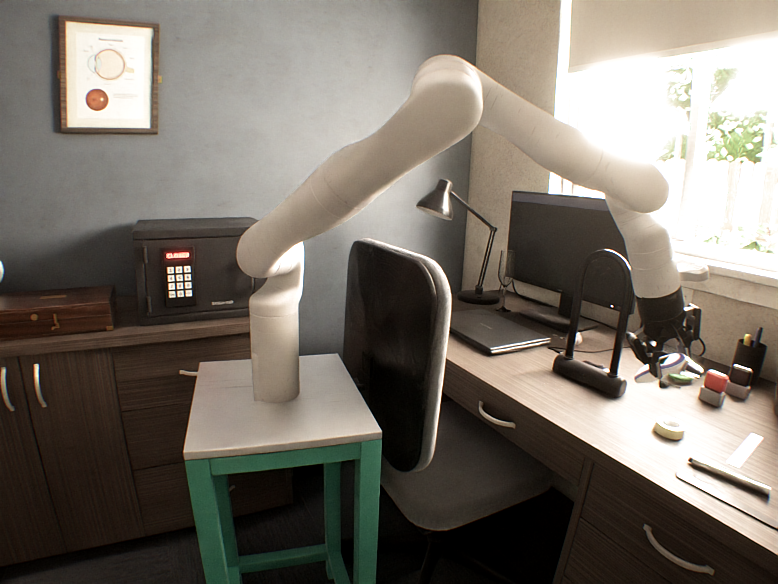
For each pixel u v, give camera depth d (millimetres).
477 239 2053
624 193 573
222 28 1423
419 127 528
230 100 1499
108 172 1361
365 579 824
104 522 1176
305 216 665
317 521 1479
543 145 562
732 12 1012
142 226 1221
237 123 1530
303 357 1051
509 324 1347
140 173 1413
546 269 1490
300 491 1633
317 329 1868
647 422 811
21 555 1072
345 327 1209
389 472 1084
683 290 1205
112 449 1151
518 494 1031
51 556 1175
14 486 1033
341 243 1833
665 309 637
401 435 921
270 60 1529
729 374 1023
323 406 824
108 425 1133
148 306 1162
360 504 773
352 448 742
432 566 1176
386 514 1534
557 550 1358
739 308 1065
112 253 1424
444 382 1175
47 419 1049
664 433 755
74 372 1063
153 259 1154
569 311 1464
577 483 791
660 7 1187
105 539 1186
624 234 641
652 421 814
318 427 750
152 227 1200
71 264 1365
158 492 1242
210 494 678
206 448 663
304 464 720
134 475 1196
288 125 1620
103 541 1184
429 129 528
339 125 1714
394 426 941
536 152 575
